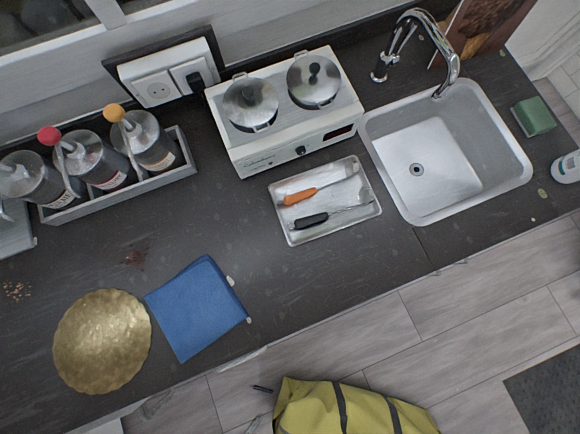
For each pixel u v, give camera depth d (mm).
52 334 632
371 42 807
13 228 679
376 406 1216
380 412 1192
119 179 643
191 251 671
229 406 1404
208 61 611
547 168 707
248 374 1438
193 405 1408
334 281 650
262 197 701
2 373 614
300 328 626
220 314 623
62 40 542
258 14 640
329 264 659
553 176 696
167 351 619
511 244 1574
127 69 578
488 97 758
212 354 616
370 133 843
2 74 545
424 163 883
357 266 657
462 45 733
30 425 589
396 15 764
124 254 672
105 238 682
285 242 673
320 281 650
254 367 1445
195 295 634
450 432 1363
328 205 692
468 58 787
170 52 586
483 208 685
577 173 644
